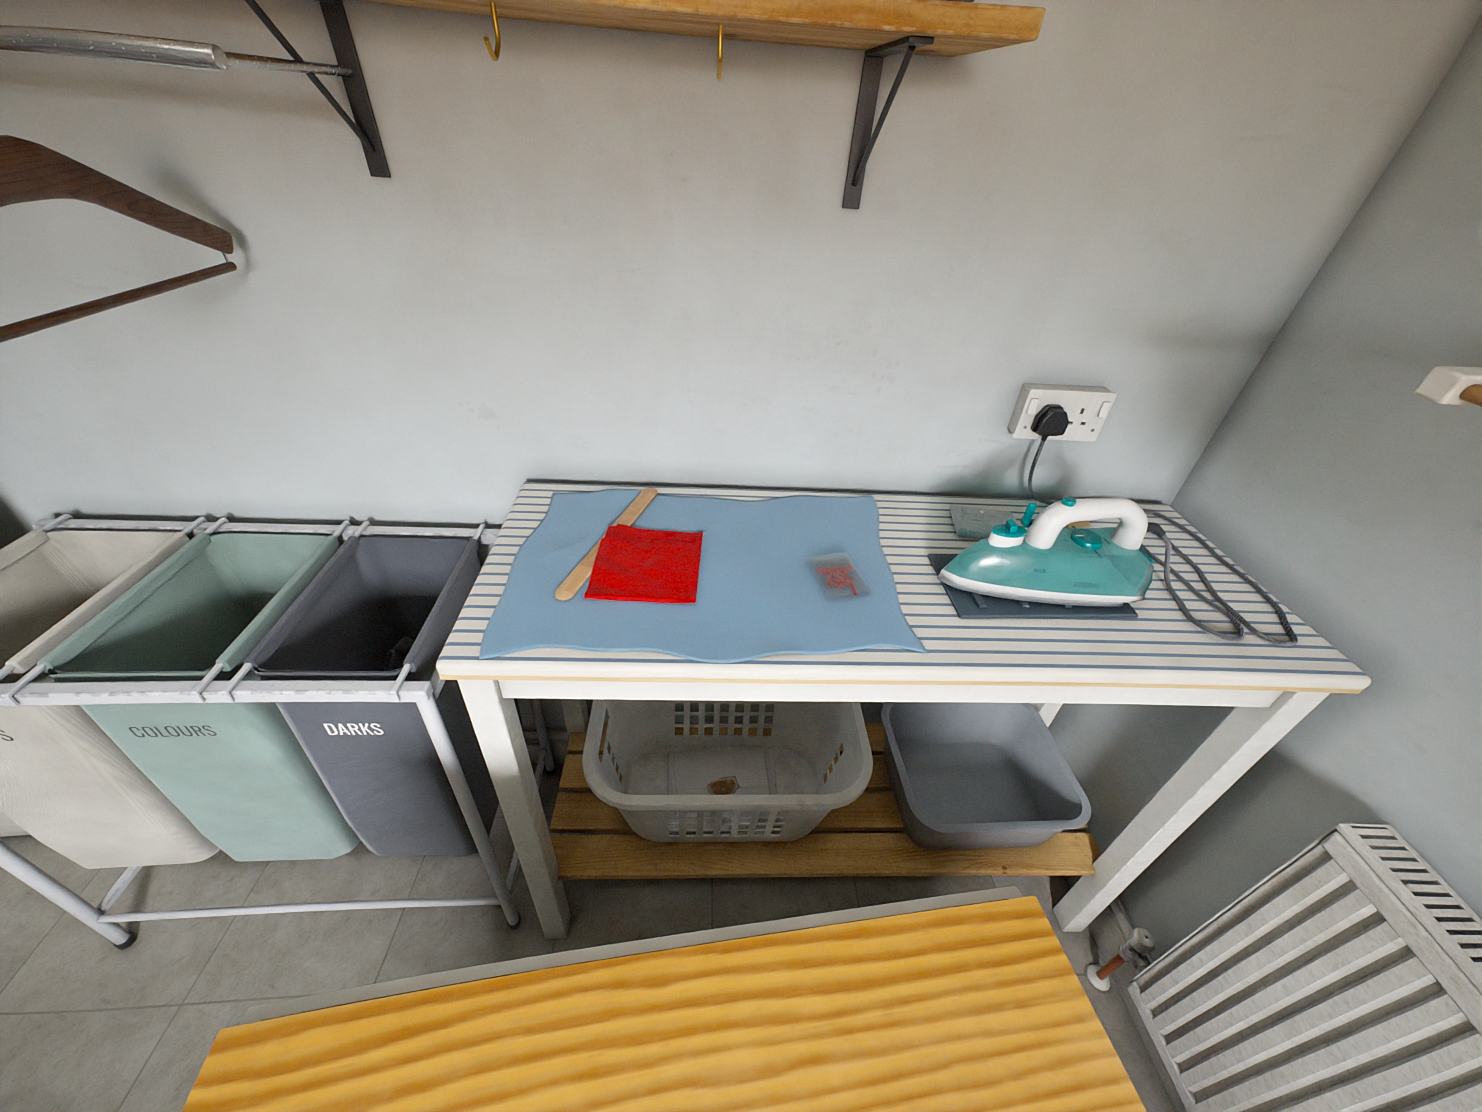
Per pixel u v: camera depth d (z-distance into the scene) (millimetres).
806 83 724
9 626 952
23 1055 1062
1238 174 804
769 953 562
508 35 688
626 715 1266
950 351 936
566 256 831
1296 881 812
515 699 1268
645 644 735
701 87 722
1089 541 818
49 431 962
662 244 826
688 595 804
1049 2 690
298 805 977
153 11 671
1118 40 713
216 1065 484
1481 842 699
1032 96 741
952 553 931
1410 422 769
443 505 1074
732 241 828
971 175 789
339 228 800
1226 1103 913
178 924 1223
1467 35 728
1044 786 1272
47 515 1055
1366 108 768
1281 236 853
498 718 783
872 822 1249
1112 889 1178
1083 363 955
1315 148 791
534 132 743
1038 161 783
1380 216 812
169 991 1140
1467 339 719
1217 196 818
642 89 721
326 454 1003
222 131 735
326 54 694
